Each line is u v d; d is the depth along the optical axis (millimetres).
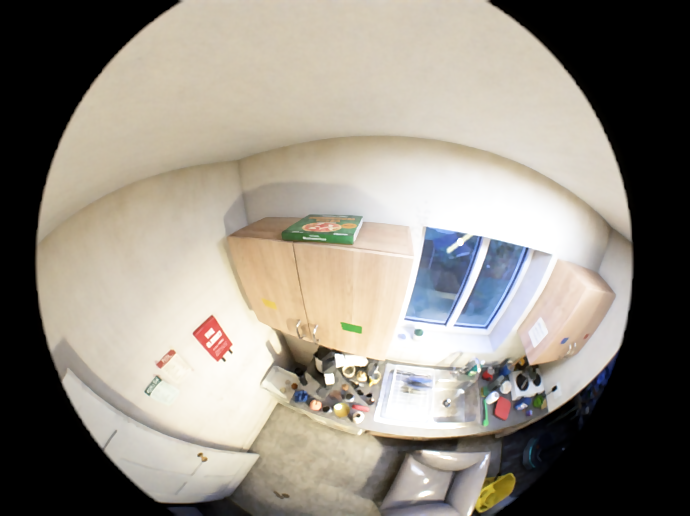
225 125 269
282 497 440
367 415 822
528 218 429
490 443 549
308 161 720
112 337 223
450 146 476
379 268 513
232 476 452
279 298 778
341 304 646
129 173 210
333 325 731
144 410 235
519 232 481
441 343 1025
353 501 438
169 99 81
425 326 1147
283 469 774
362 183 693
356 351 779
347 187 724
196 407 585
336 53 98
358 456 946
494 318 900
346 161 666
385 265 501
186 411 501
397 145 560
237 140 427
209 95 126
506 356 780
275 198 881
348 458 933
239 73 104
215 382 792
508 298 775
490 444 536
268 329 1390
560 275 347
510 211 470
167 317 542
